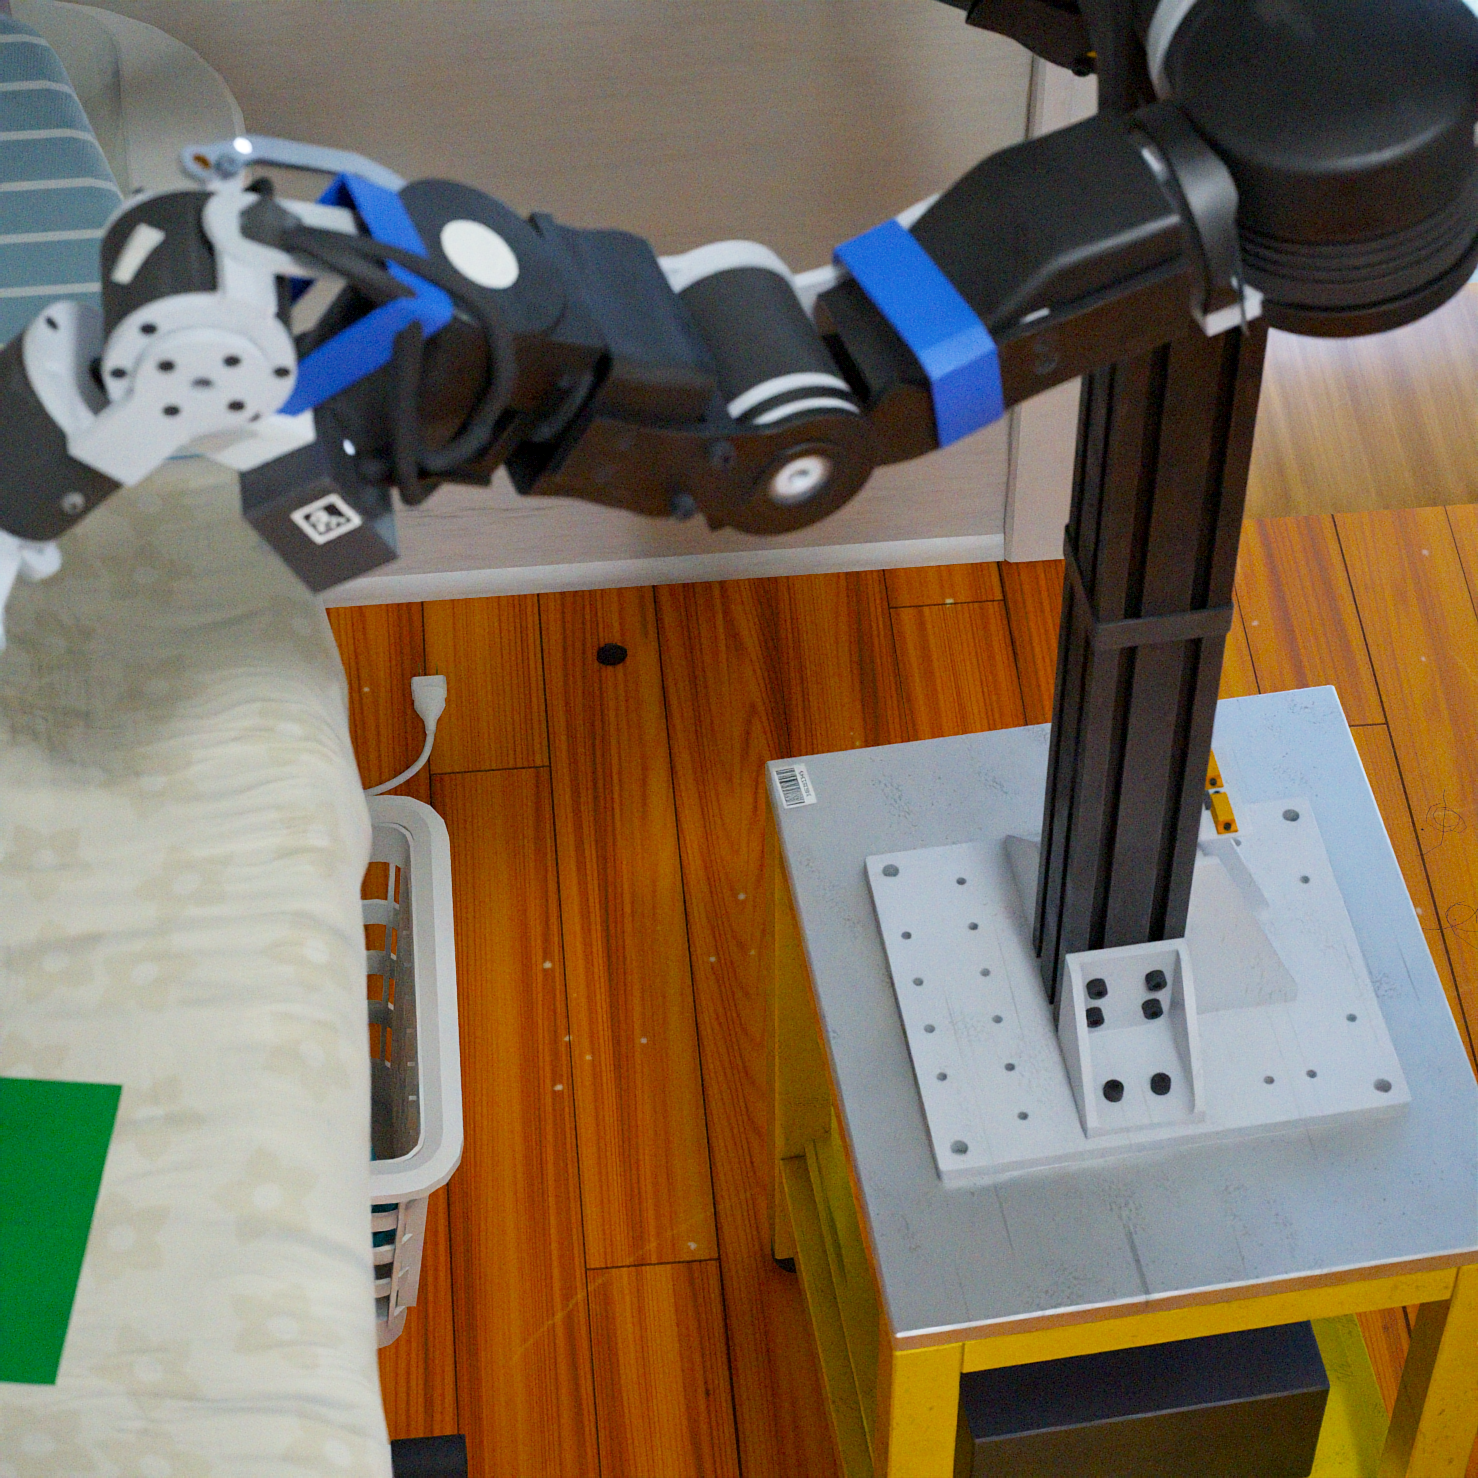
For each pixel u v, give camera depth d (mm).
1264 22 1252
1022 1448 2003
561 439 1194
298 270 1096
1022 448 2646
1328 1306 1827
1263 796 1989
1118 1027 1870
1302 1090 1854
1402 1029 1889
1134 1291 1791
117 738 1461
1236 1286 1794
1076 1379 2013
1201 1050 1870
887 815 1982
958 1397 2021
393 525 1176
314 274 1100
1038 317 1234
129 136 2147
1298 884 1937
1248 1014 1884
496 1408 2288
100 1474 1252
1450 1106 1859
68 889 1413
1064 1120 1843
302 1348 1283
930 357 1228
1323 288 1262
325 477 1138
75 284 1633
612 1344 2317
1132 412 1539
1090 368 1271
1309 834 1959
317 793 1441
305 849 1421
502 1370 2306
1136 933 1821
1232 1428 2026
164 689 1477
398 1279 2242
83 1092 1352
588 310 1163
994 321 1231
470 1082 2446
